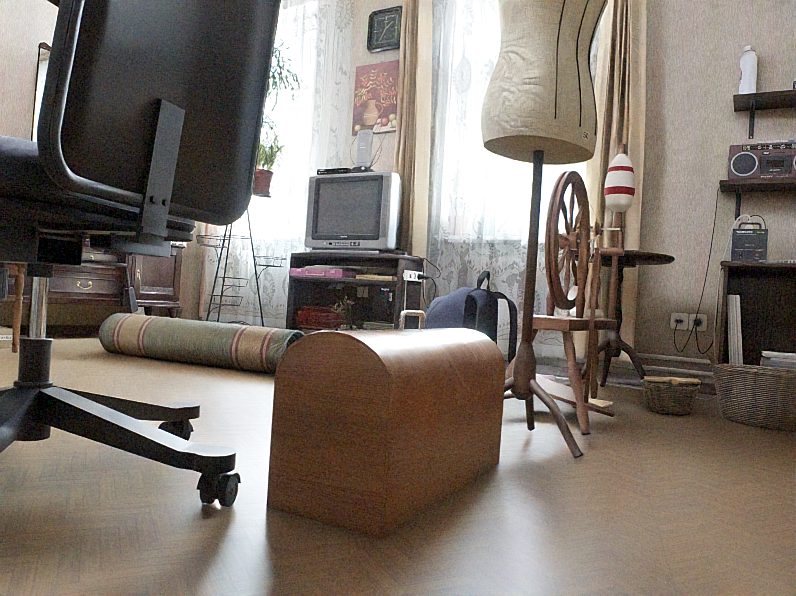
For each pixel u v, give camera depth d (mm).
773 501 1217
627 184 2410
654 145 3127
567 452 1545
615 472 1377
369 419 923
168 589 707
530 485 1235
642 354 3096
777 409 2038
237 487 1017
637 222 3000
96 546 806
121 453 1258
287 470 991
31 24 3527
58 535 831
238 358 2634
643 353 3122
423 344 1090
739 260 2595
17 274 2712
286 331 2632
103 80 818
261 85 1175
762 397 2063
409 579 780
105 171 858
